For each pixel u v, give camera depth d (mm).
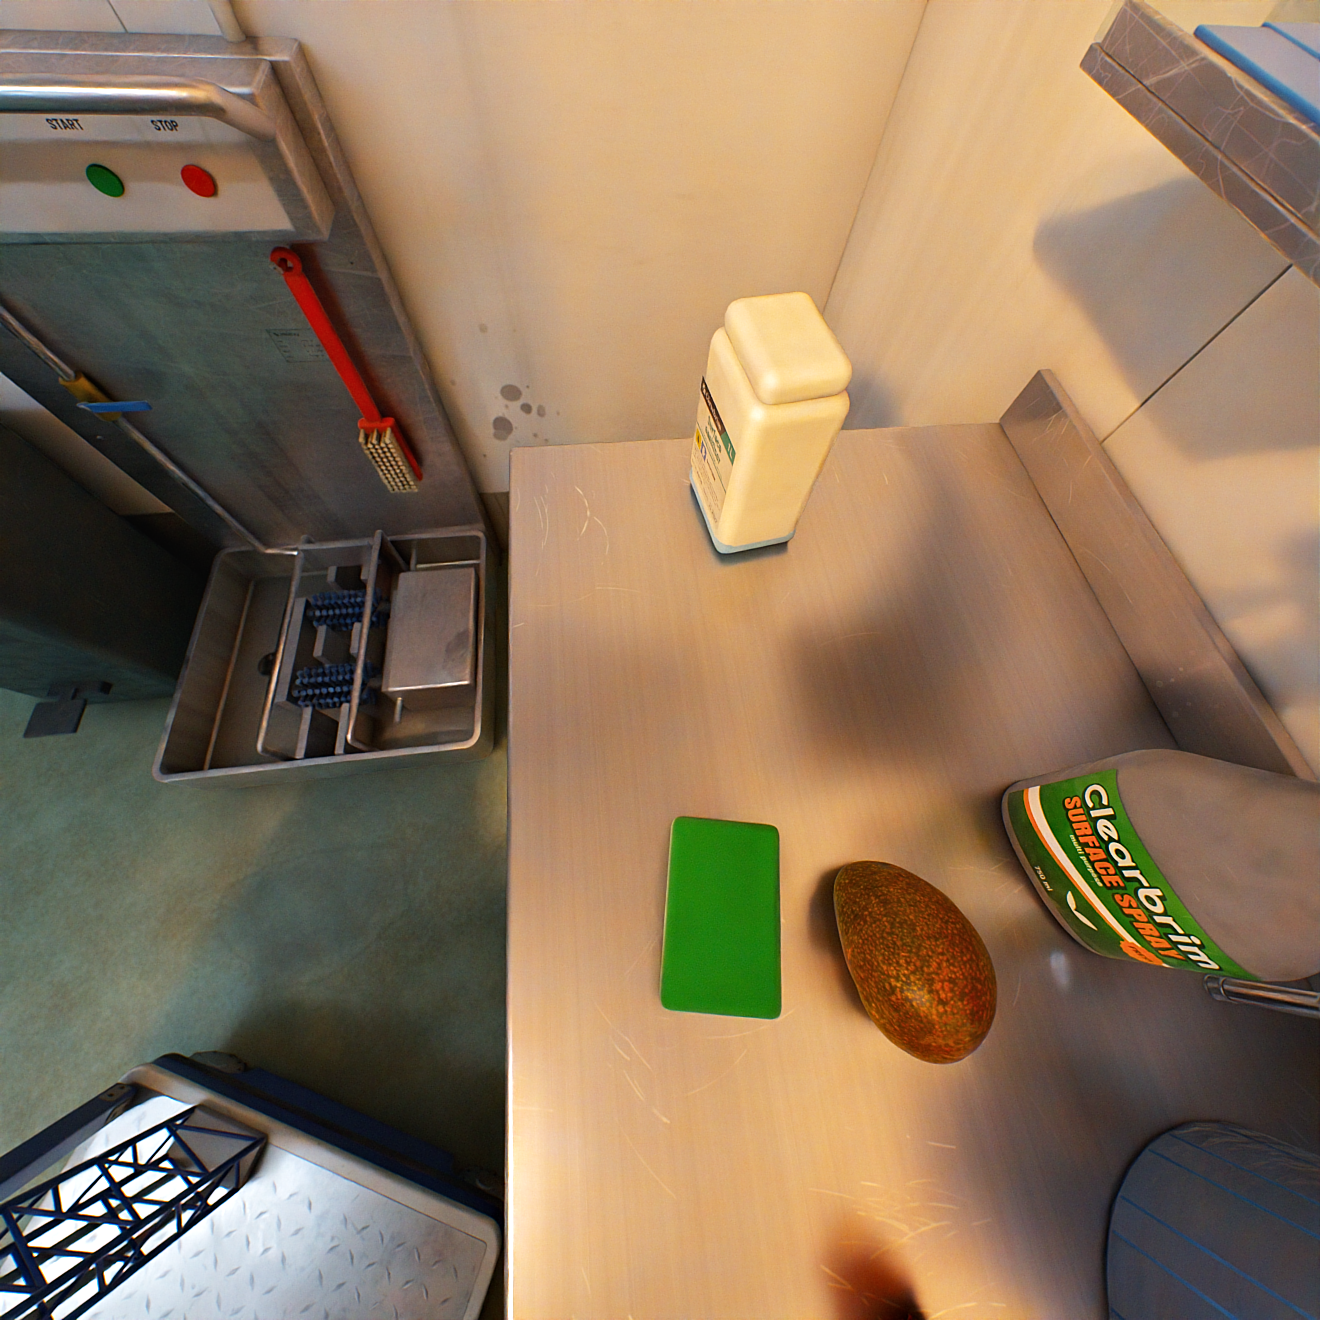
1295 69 177
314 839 1096
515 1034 290
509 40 584
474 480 1184
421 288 805
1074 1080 296
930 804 359
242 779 1030
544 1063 285
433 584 1153
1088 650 419
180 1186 731
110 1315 676
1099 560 436
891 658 406
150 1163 708
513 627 399
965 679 402
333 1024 962
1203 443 368
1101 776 281
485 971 1012
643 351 949
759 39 609
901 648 410
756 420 312
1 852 1053
